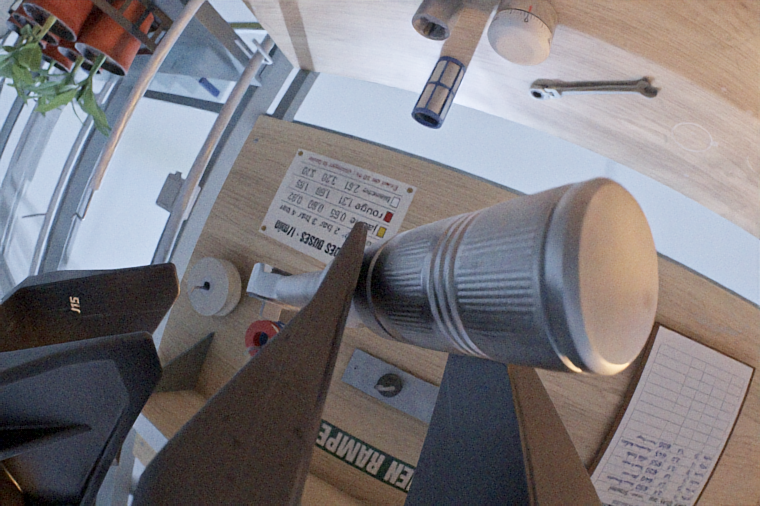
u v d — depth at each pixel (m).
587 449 0.414
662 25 0.233
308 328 0.064
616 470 0.381
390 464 0.477
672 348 0.396
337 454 0.498
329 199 0.583
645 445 0.377
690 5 0.191
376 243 0.094
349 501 0.459
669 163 0.420
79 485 0.071
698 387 0.370
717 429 0.343
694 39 0.220
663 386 0.389
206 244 0.629
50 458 0.065
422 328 0.069
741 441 0.331
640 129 0.398
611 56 0.316
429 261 0.065
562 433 0.064
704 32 0.205
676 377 0.385
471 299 0.054
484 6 0.346
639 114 0.374
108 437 0.074
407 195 0.553
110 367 0.072
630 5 0.237
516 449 0.061
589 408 0.427
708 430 0.348
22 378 0.055
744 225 0.407
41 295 0.106
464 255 0.056
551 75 0.406
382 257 0.083
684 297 0.418
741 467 0.318
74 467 0.069
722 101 0.258
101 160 0.431
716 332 0.390
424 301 0.065
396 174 0.564
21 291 0.102
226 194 0.639
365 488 0.477
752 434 0.326
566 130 0.504
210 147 0.625
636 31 0.262
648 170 0.469
